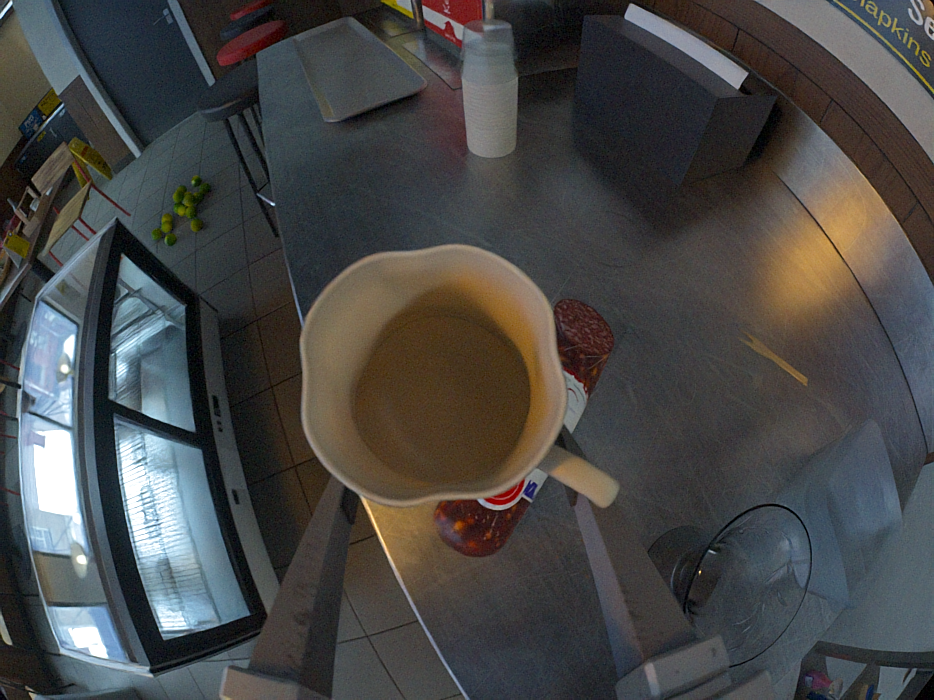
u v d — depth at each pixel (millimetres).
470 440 169
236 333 1350
